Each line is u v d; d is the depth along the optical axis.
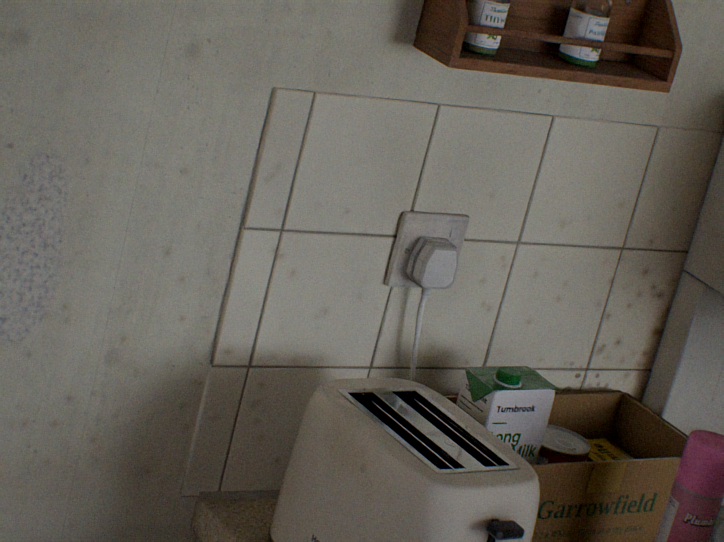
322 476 1.967
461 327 2.226
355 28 2.003
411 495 1.859
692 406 2.396
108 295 1.982
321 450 1.971
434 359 2.224
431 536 1.854
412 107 2.070
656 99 2.246
